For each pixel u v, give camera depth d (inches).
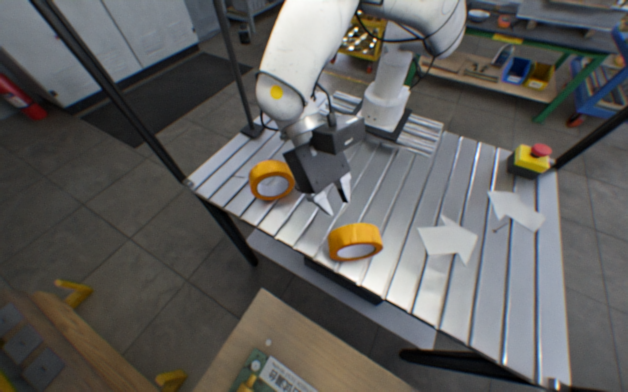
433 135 26.98
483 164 25.73
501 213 21.94
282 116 12.26
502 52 83.25
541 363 15.23
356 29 106.20
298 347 14.42
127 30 81.07
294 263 40.01
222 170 25.22
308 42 10.59
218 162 25.92
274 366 13.47
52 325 37.33
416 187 23.83
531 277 18.49
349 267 18.97
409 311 17.47
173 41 95.69
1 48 60.49
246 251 41.35
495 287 18.04
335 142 11.38
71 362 32.79
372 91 26.06
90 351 35.90
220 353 14.24
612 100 68.30
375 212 22.06
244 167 25.48
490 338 16.05
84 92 77.94
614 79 60.67
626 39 63.00
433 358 28.34
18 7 59.72
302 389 12.87
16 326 34.84
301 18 10.26
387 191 23.53
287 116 12.37
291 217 21.74
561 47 62.21
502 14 73.34
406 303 17.37
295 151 13.87
